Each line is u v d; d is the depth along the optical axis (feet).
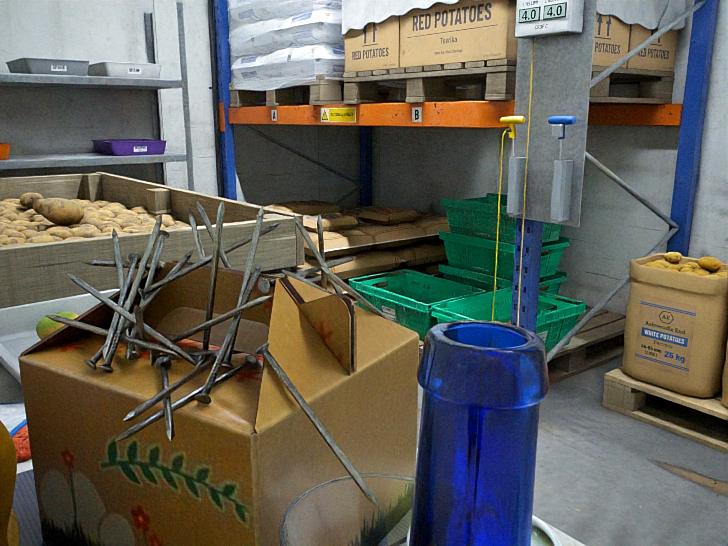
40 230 5.241
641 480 6.996
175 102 13.166
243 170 14.380
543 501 6.615
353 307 1.211
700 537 6.048
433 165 14.578
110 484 1.242
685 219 9.987
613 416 8.490
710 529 6.165
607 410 8.663
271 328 1.170
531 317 8.003
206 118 13.631
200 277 1.383
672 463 7.339
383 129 15.756
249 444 1.012
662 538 6.034
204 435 1.065
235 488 1.050
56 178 8.106
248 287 1.259
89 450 1.256
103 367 1.227
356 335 1.225
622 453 7.557
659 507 6.513
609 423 8.296
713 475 7.093
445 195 14.418
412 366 1.451
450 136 14.035
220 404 1.102
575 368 9.822
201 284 1.386
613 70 8.250
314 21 10.615
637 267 8.153
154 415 1.044
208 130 13.708
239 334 1.323
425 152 14.720
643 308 8.193
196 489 1.105
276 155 14.816
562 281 11.444
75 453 1.285
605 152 11.204
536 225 7.718
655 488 6.846
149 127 12.941
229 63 13.370
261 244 4.529
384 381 1.346
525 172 7.464
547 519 6.320
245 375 1.230
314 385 1.150
